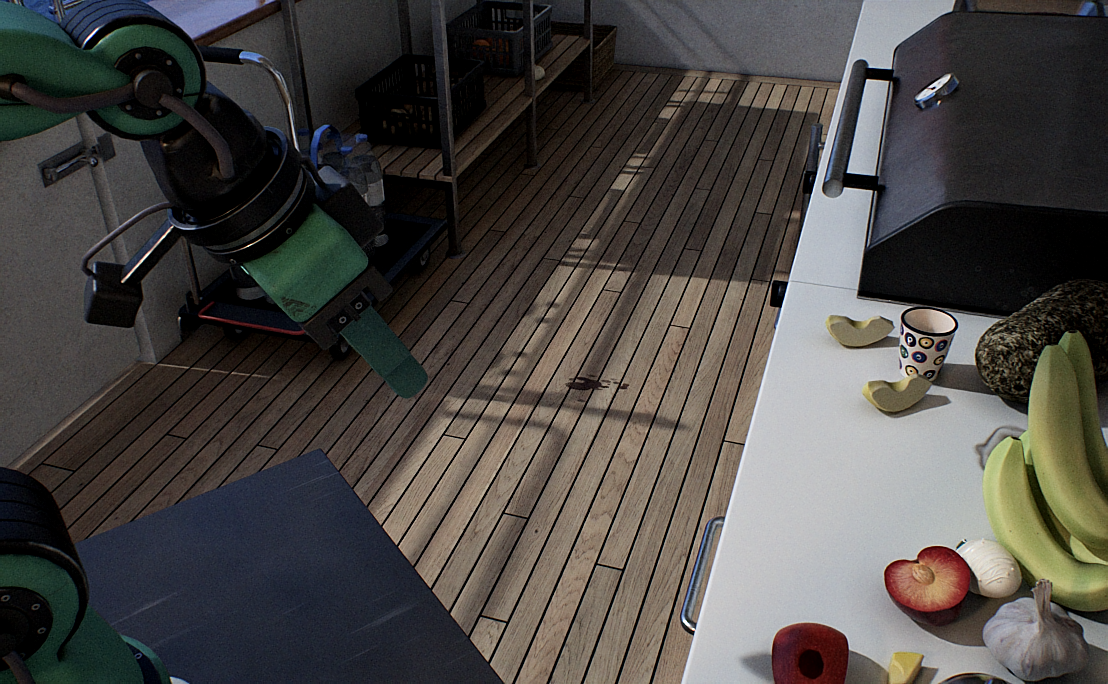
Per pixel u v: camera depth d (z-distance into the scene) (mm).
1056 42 1463
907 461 871
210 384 2597
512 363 2654
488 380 2590
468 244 3233
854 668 688
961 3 1975
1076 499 715
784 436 903
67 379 2415
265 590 794
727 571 766
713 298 2919
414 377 576
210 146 457
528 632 1893
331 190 519
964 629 715
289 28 2935
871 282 1095
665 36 4641
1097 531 709
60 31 418
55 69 400
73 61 403
